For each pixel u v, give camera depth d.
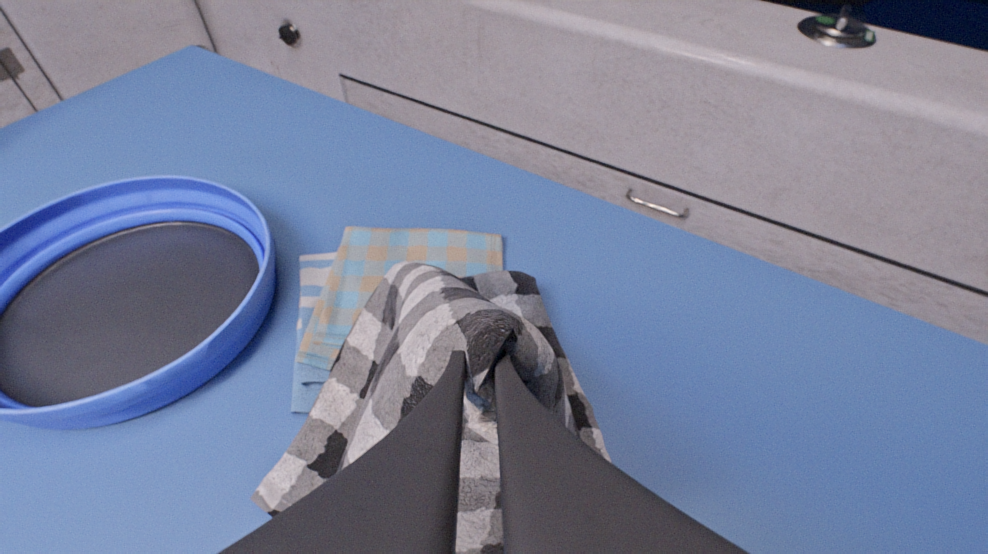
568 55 0.781
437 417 0.101
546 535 0.068
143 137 0.441
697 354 0.306
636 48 0.723
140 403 0.264
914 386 0.294
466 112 0.958
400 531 0.069
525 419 0.100
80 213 0.347
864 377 0.298
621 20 0.738
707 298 0.335
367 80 1.034
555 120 0.870
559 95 0.835
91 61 1.007
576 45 0.765
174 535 0.235
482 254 0.348
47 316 0.310
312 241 0.362
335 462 0.250
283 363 0.296
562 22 0.755
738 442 0.270
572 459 0.086
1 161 0.415
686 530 0.069
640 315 0.324
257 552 0.065
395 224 0.375
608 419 0.277
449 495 0.078
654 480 0.256
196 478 0.253
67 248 0.342
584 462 0.086
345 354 0.279
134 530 0.237
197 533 0.236
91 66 1.010
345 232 0.354
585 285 0.340
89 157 0.421
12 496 0.245
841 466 0.263
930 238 0.691
